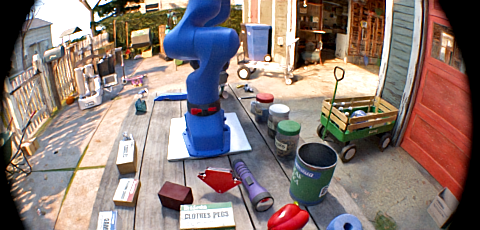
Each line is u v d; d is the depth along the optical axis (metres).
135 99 1.152
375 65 5.950
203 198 0.547
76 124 2.534
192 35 0.597
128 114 0.984
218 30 0.589
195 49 0.608
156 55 6.544
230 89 1.242
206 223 0.421
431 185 1.382
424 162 1.605
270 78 4.018
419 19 1.269
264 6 5.115
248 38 5.077
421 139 1.661
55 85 2.848
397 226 1.122
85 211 1.287
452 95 1.172
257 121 0.910
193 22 0.606
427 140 1.571
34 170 1.573
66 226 1.107
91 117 2.719
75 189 1.472
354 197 1.459
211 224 0.419
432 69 1.376
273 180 0.605
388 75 1.949
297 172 0.496
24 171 1.407
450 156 1.236
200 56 0.622
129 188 0.532
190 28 0.603
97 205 0.486
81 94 2.890
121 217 0.465
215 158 0.697
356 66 5.438
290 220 0.405
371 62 5.840
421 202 1.247
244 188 0.580
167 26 5.164
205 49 0.602
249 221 0.481
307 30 4.624
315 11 4.691
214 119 0.708
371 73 4.895
